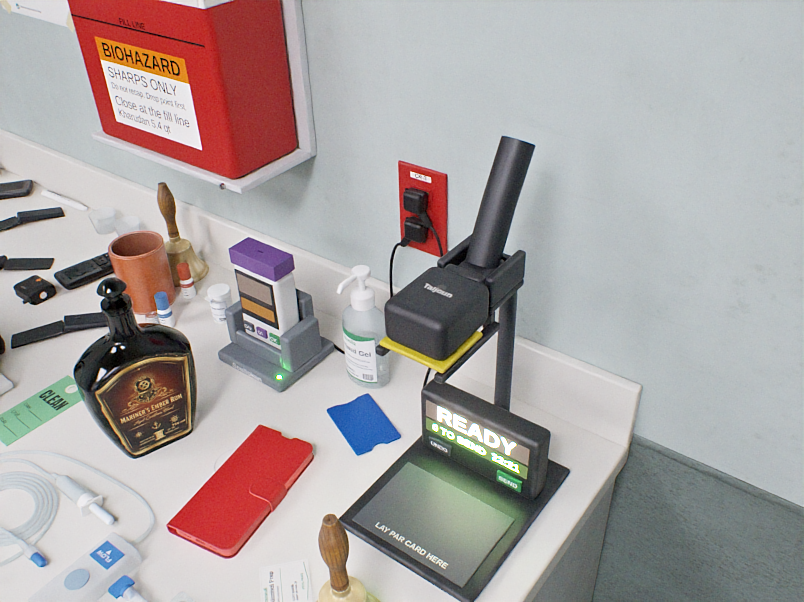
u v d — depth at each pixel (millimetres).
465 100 815
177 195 1256
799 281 689
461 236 914
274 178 1078
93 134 1056
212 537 793
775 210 671
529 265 872
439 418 847
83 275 1216
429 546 779
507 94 780
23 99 1419
